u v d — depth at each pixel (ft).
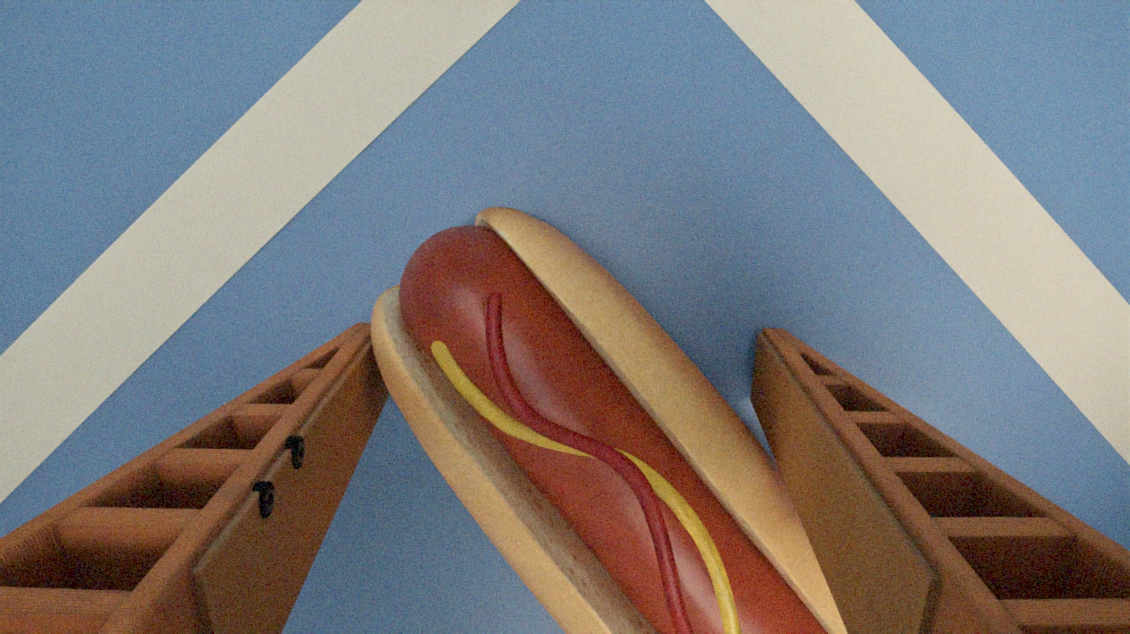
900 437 0.344
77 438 0.503
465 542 0.503
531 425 0.394
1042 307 0.493
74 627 0.211
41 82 0.493
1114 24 0.486
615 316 0.403
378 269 0.496
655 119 0.491
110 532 0.253
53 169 0.496
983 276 0.493
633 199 0.493
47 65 0.493
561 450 0.396
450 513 0.503
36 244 0.498
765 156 0.491
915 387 0.497
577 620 0.406
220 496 0.271
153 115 0.494
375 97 0.491
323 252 0.496
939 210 0.491
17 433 0.502
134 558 0.257
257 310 0.498
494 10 0.488
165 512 0.261
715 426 0.408
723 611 0.398
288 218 0.495
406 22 0.489
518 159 0.493
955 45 0.488
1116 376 0.495
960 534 0.257
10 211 0.497
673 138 0.492
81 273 0.498
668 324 0.496
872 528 0.285
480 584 0.504
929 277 0.494
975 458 0.307
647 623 0.435
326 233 0.496
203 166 0.494
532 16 0.489
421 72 0.490
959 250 0.492
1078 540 0.255
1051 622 0.214
